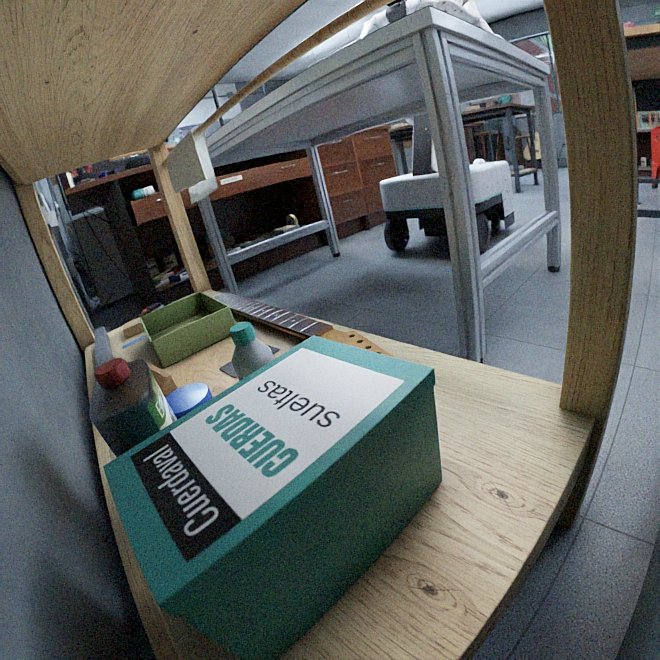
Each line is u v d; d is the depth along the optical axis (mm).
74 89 352
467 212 585
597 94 179
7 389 236
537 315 873
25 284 482
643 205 1773
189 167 746
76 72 312
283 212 2538
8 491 155
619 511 349
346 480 178
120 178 1380
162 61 387
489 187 1404
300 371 258
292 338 604
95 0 203
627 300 226
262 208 2533
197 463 184
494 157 5385
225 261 1506
